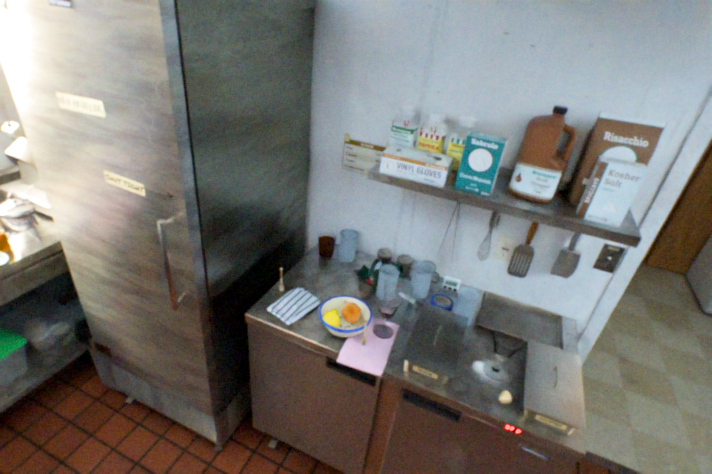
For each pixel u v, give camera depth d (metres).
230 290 1.557
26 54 1.197
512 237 1.662
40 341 2.075
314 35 1.632
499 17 1.349
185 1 0.993
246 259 1.602
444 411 1.361
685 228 3.639
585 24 1.264
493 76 1.432
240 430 2.090
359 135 1.743
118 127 1.171
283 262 1.921
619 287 1.562
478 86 1.466
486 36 1.388
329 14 1.572
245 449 2.007
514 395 1.323
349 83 1.660
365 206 1.888
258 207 1.574
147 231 1.334
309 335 1.471
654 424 2.348
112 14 1.001
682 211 3.580
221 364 1.654
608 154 1.290
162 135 1.112
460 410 1.295
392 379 1.361
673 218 3.632
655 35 1.208
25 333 2.102
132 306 1.591
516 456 1.292
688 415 2.424
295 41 1.485
